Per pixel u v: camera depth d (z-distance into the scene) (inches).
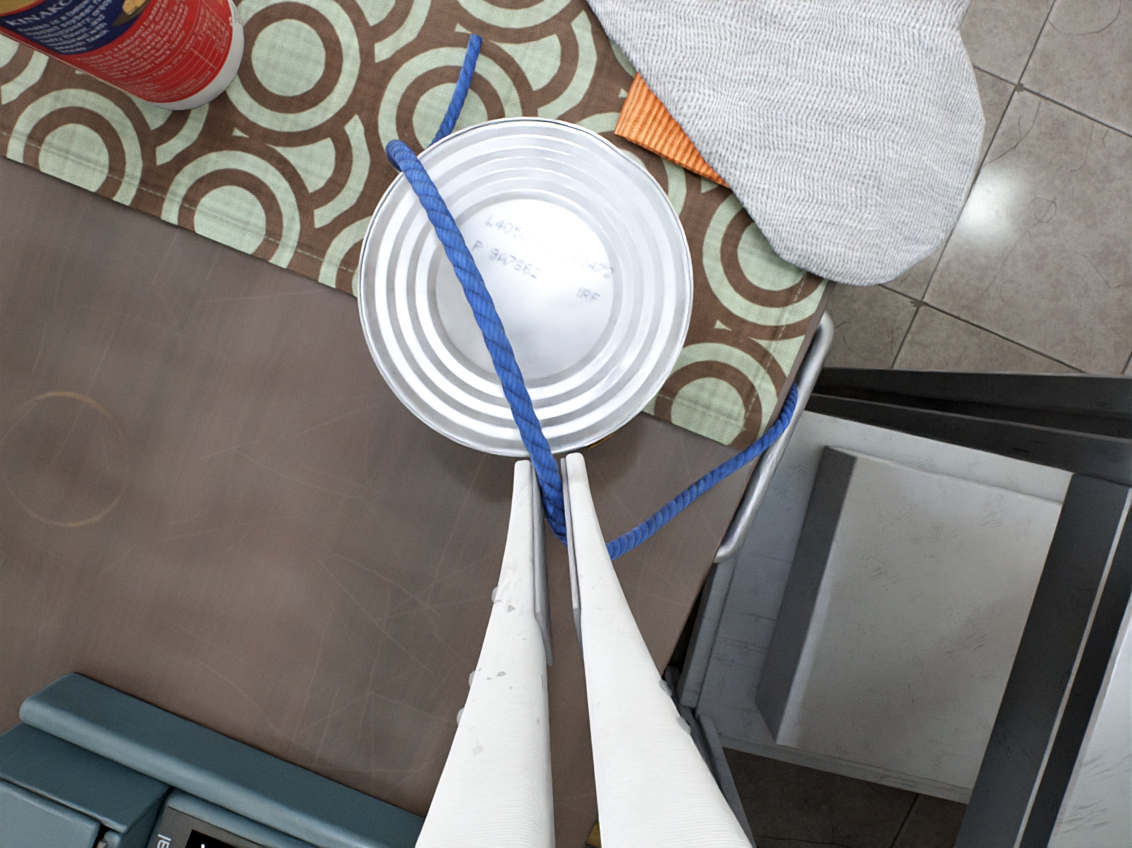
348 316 10.83
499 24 10.30
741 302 10.56
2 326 10.98
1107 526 10.69
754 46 9.62
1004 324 37.93
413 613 11.21
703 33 9.62
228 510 11.14
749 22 9.60
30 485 11.18
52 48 7.97
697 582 11.05
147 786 10.35
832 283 10.62
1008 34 36.66
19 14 7.12
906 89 9.63
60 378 11.02
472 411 6.79
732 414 10.70
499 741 4.01
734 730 34.12
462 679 11.28
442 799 3.79
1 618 11.39
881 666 29.61
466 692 11.30
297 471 11.06
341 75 10.41
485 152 6.60
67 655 11.41
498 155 6.58
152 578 11.26
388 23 10.33
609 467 10.93
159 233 10.79
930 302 37.93
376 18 10.33
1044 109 36.93
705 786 3.67
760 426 10.71
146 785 10.36
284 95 10.46
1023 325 37.91
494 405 6.80
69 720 10.30
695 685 34.42
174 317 10.90
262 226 10.63
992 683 29.56
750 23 9.60
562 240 6.63
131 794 10.10
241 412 11.00
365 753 11.43
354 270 10.65
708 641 34.22
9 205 10.81
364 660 11.29
